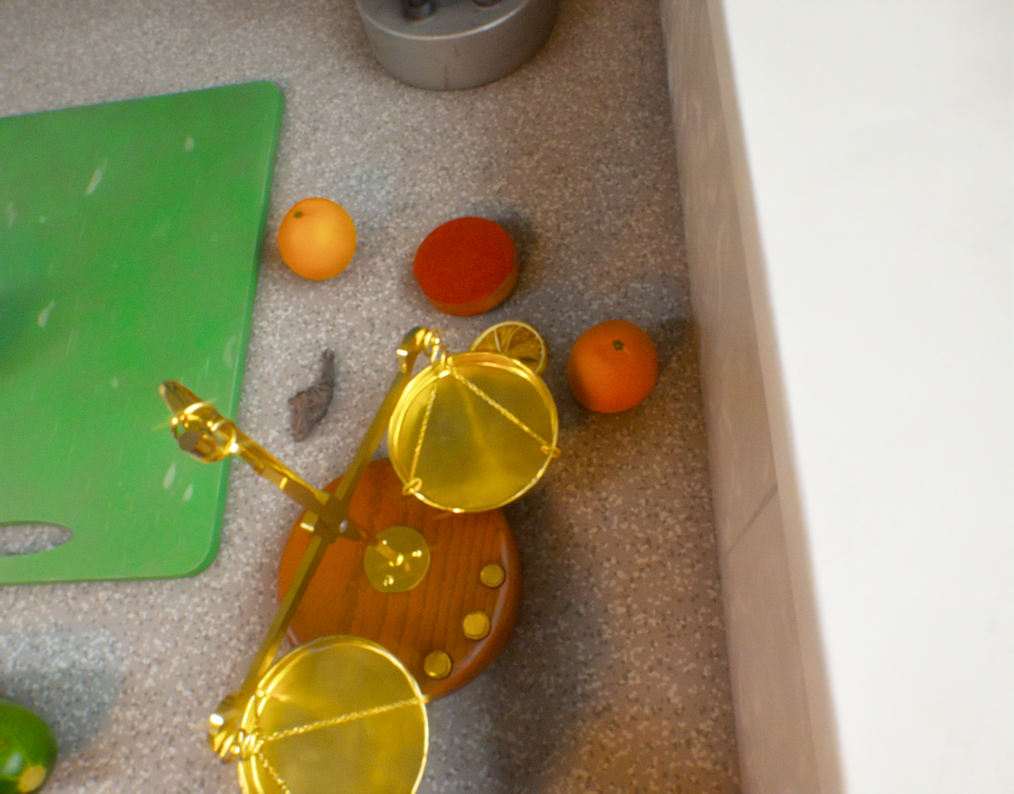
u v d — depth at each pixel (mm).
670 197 456
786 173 243
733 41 271
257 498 414
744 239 255
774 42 268
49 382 456
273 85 537
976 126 240
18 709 350
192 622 390
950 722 173
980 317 213
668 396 402
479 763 342
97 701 380
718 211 325
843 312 220
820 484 200
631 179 466
